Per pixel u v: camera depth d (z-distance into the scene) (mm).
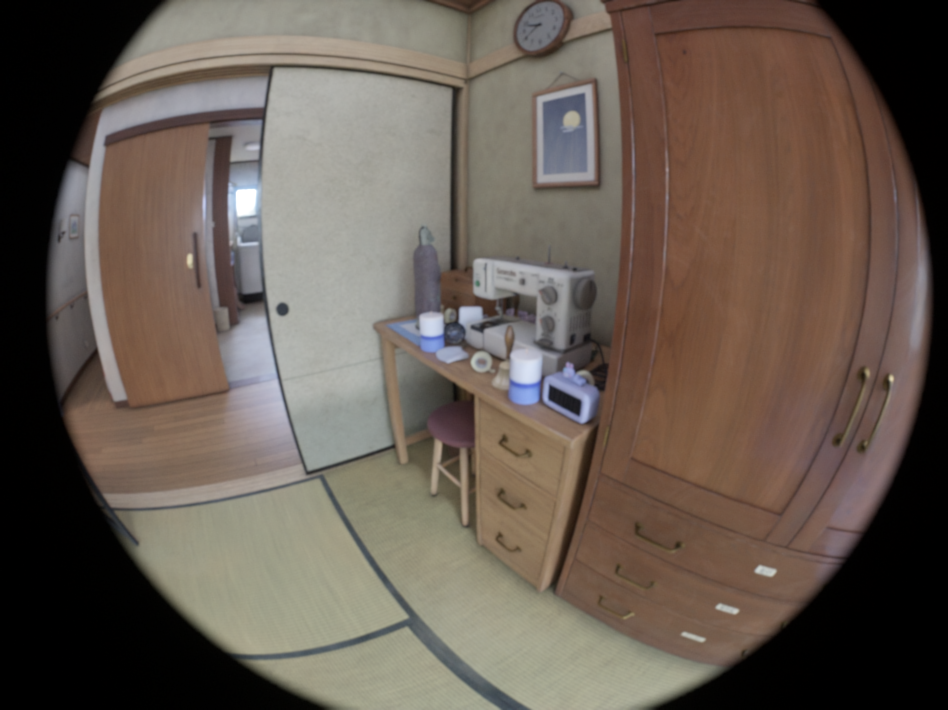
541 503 768
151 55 482
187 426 1447
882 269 211
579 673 468
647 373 554
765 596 294
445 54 1391
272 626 499
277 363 1211
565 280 845
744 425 418
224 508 968
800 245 329
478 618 726
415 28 1252
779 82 284
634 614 571
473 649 597
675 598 483
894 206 171
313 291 1276
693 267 473
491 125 1437
